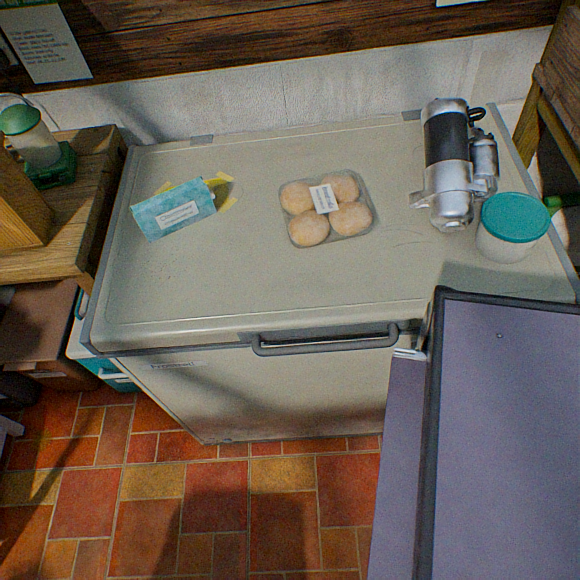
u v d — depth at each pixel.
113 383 1.629
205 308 0.873
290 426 1.383
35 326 1.503
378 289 0.850
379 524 0.530
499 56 1.093
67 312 1.520
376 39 1.051
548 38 1.060
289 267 0.904
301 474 1.481
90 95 1.150
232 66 1.097
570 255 1.337
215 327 0.848
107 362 1.469
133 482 1.531
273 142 1.126
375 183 1.005
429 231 0.912
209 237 0.974
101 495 1.519
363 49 1.071
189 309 0.876
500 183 0.962
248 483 1.487
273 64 1.098
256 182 1.053
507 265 0.846
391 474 0.559
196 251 0.956
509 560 0.422
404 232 0.919
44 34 1.018
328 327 0.838
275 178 1.053
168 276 0.928
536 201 0.815
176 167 1.117
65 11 0.981
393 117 1.125
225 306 0.870
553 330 0.544
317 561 1.340
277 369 1.011
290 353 0.827
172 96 1.157
